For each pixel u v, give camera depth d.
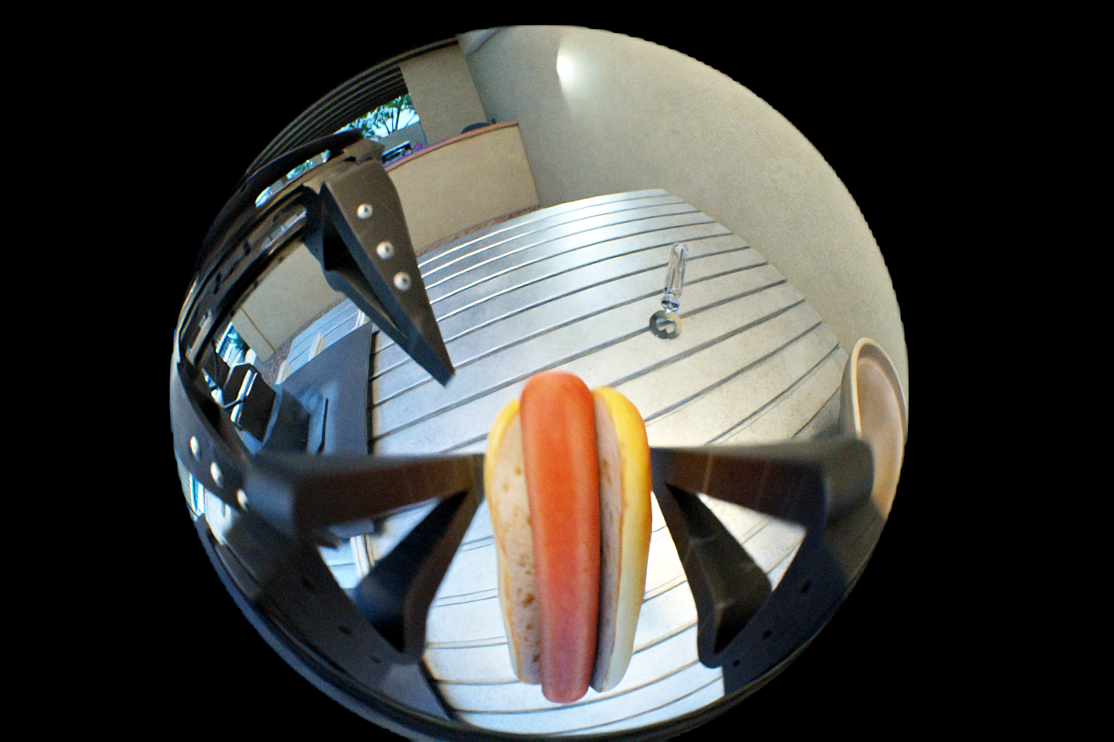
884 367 0.142
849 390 0.152
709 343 0.362
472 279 0.523
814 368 0.304
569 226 0.568
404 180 1.661
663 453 0.079
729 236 0.481
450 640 0.223
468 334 0.456
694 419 0.308
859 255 0.174
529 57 0.631
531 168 1.919
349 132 0.057
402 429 0.391
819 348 0.304
